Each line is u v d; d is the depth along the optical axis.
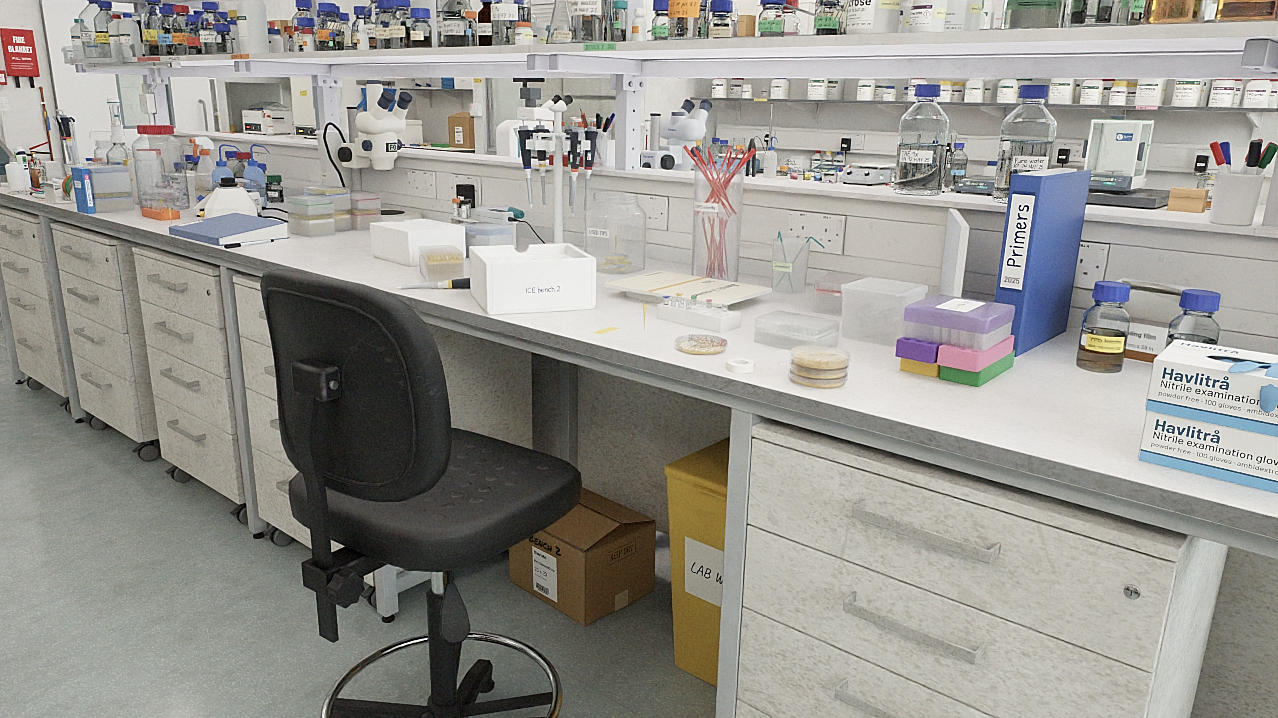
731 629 1.545
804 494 1.392
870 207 1.996
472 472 1.648
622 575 2.403
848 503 1.344
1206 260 1.601
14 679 2.085
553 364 2.757
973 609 1.247
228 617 2.348
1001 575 1.209
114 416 3.362
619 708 2.030
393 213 2.990
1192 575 1.204
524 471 1.648
